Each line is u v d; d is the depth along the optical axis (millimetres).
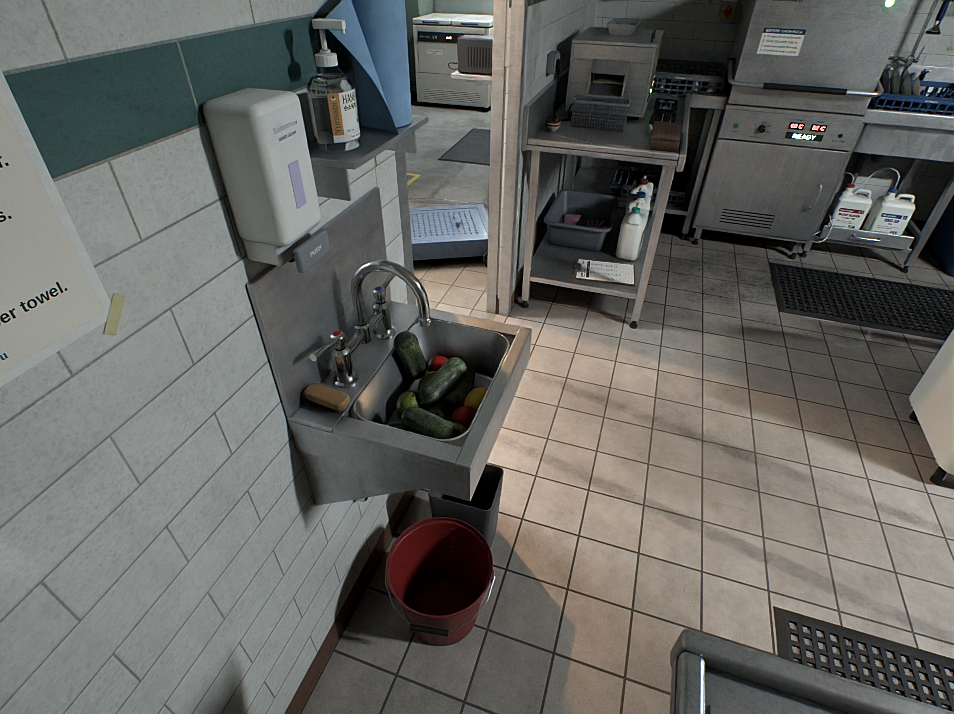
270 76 797
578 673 1446
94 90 555
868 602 1602
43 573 613
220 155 714
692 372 2464
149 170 637
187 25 644
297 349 996
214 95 705
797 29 2649
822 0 2553
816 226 3150
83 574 665
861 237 3174
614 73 2500
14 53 480
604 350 2593
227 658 1005
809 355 2568
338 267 1075
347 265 1107
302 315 989
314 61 887
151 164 638
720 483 1958
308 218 807
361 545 1533
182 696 900
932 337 2684
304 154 765
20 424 554
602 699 1396
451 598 1605
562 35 2678
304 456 1102
